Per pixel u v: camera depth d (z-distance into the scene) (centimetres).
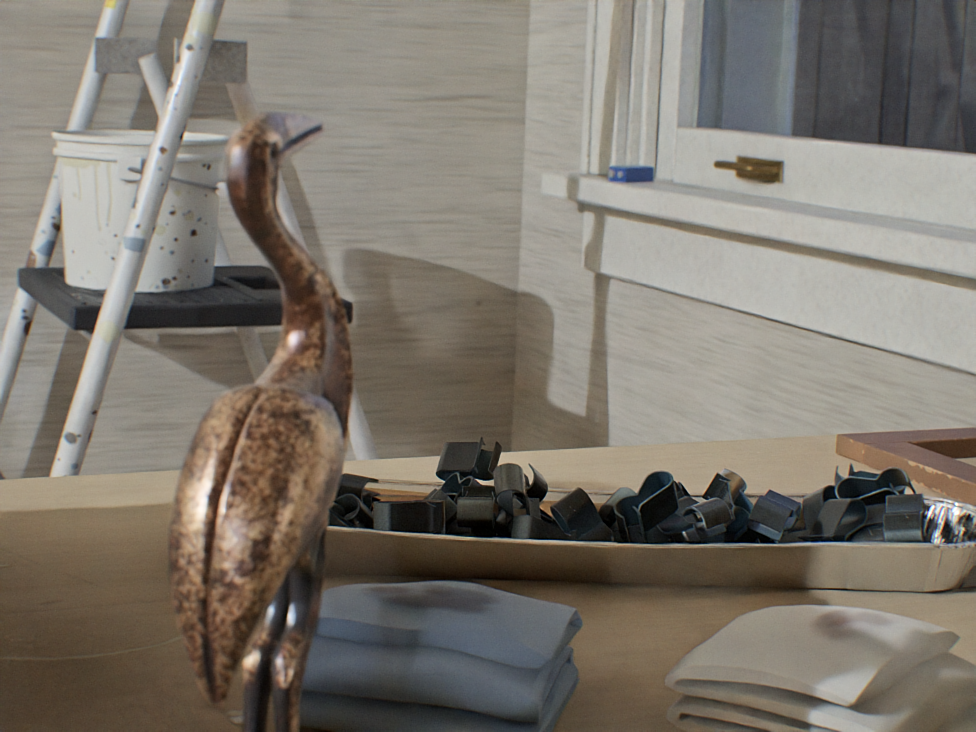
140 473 78.9
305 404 34.7
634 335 207.8
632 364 208.4
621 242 206.6
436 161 229.4
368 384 230.6
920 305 156.4
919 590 65.2
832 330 168.7
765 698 47.3
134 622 58.4
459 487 69.8
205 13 167.8
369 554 64.2
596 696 53.3
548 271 228.3
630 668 55.9
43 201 210.9
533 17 230.2
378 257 228.4
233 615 33.4
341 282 227.0
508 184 233.8
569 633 52.1
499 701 47.6
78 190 183.6
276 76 219.4
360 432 184.3
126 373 218.0
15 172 209.1
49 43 208.2
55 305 180.9
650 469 83.6
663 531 66.1
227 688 34.0
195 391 221.8
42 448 215.5
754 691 47.7
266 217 33.7
